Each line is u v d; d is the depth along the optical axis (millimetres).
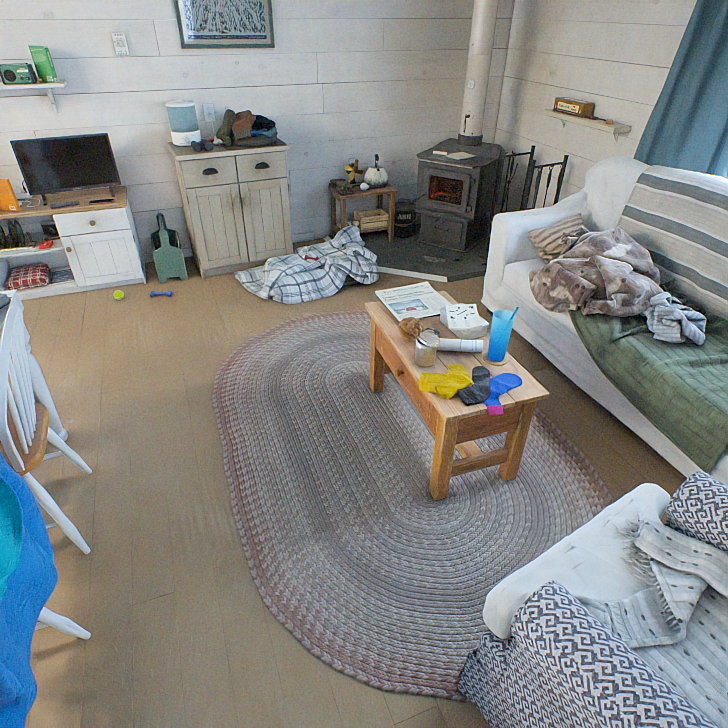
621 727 956
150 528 1987
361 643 1627
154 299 3516
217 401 2614
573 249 2701
